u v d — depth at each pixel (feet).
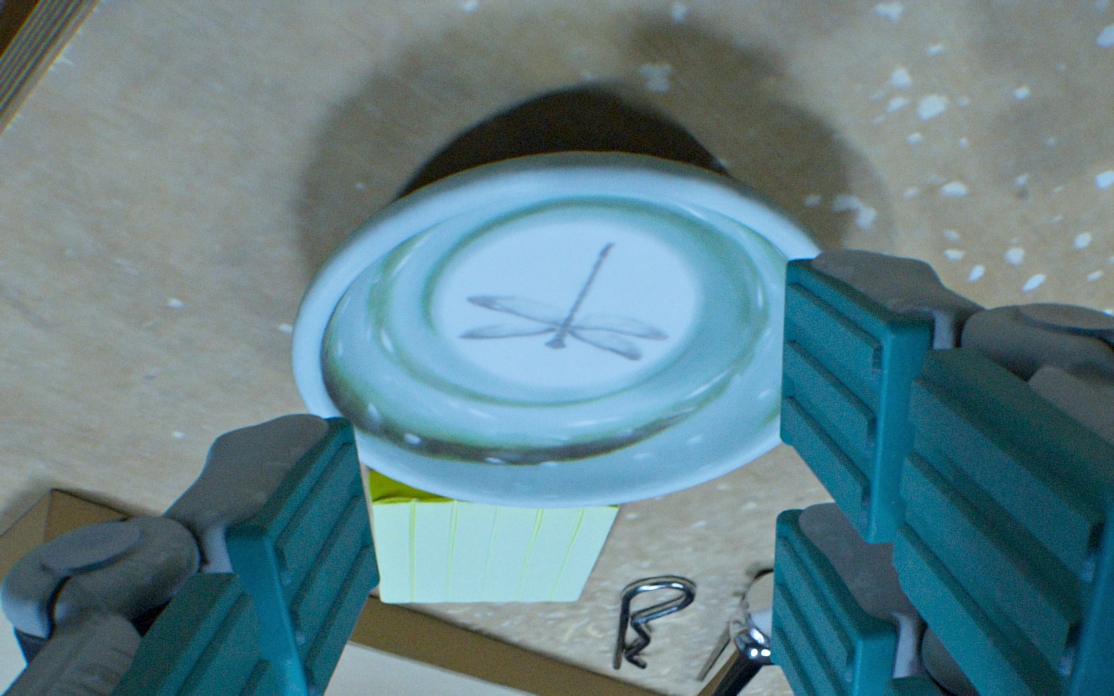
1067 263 0.592
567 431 0.665
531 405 0.642
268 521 0.234
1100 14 0.408
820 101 0.457
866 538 0.253
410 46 0.399
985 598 0.189
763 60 0.430
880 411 0.233
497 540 0.821
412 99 0.428
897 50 0.428
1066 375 0.181
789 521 0.328
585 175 0.400
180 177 0.447
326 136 0.441
